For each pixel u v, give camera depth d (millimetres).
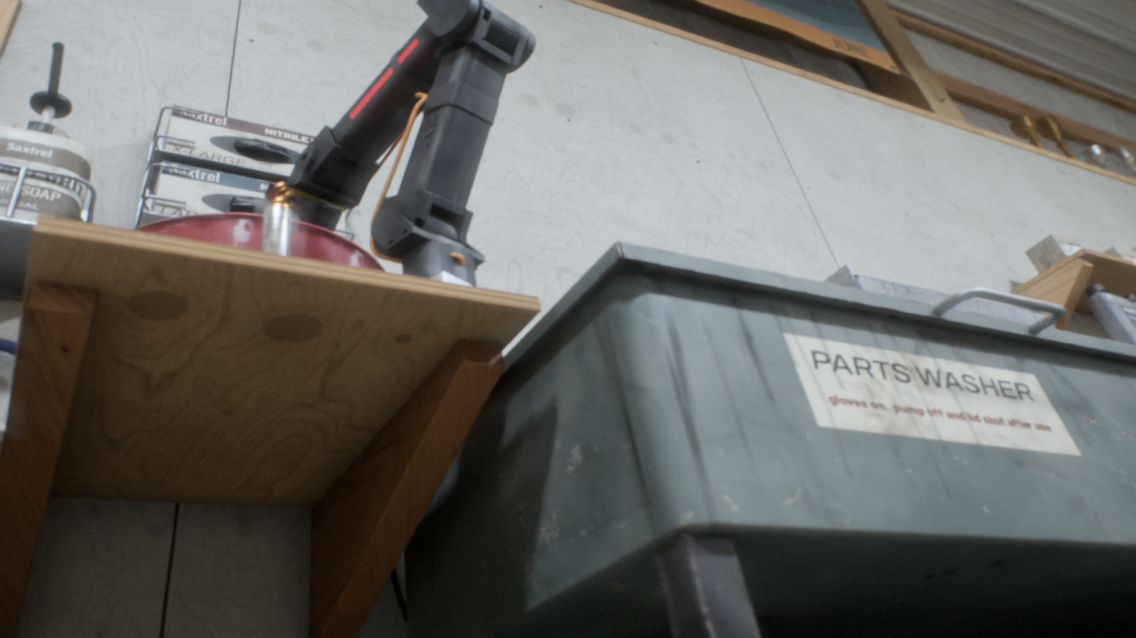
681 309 711
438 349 782
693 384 660
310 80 1593
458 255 778
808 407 701
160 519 995
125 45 1450
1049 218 2649
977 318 877
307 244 849
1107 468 831
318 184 1022
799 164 2188
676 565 583
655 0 2893
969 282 2174
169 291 664
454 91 859
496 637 782
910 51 3130
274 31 1639
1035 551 737
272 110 1500
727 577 574
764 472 633
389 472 857
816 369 736
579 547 681
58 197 1045
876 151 2428
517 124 1782
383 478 869
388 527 862
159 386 782
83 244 606
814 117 2398
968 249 2287
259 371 779
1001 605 924
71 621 894
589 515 678
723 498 601
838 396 725
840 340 778
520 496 781
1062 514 754
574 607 721
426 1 943
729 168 2030
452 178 846
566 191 1709
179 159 1248
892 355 797
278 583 1005
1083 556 773
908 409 755
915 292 1782
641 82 2111
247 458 930
